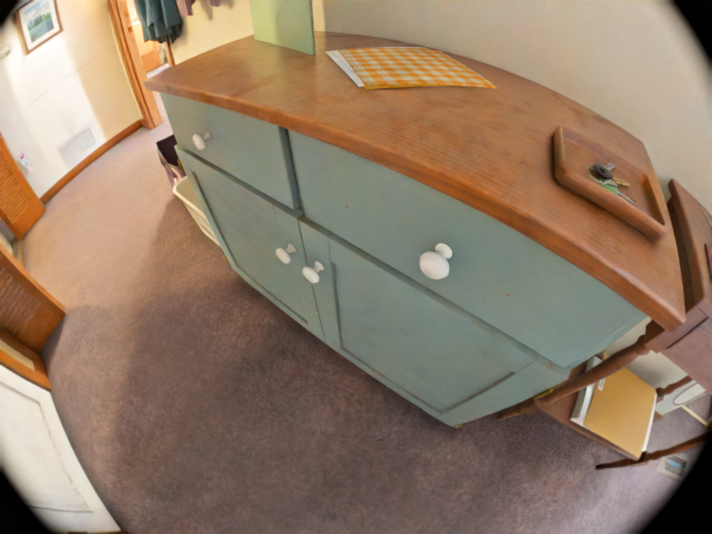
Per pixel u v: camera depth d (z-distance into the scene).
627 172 0.227
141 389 0.836
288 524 0.593
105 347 0.924
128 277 1.148
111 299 1.071
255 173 0.468
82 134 1.692
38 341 0.831
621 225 0.187
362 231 0.384
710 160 0.208
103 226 1.373
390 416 0.814
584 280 0.206
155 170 1.674
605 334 0.215
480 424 0.770
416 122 0.274
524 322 0.292
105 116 1.809
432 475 0.683
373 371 0.772
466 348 0.410
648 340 0.260
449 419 0.671
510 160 0.236
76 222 1.418
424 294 0.377
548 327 0.270
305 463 0.724
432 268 0.290
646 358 0.537
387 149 0.247
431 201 0.277
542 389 0.333
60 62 1.171
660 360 0.493
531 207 0.198
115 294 1.088
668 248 0.168
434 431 0.773
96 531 0.345
